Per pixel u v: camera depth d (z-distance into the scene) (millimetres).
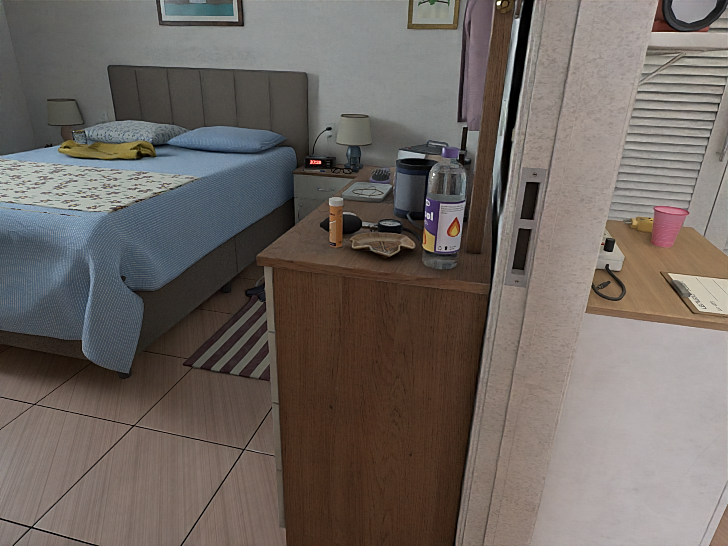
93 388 1938
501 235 762
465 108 2142
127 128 3086
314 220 1200
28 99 3807
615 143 653
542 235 712
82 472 1546
